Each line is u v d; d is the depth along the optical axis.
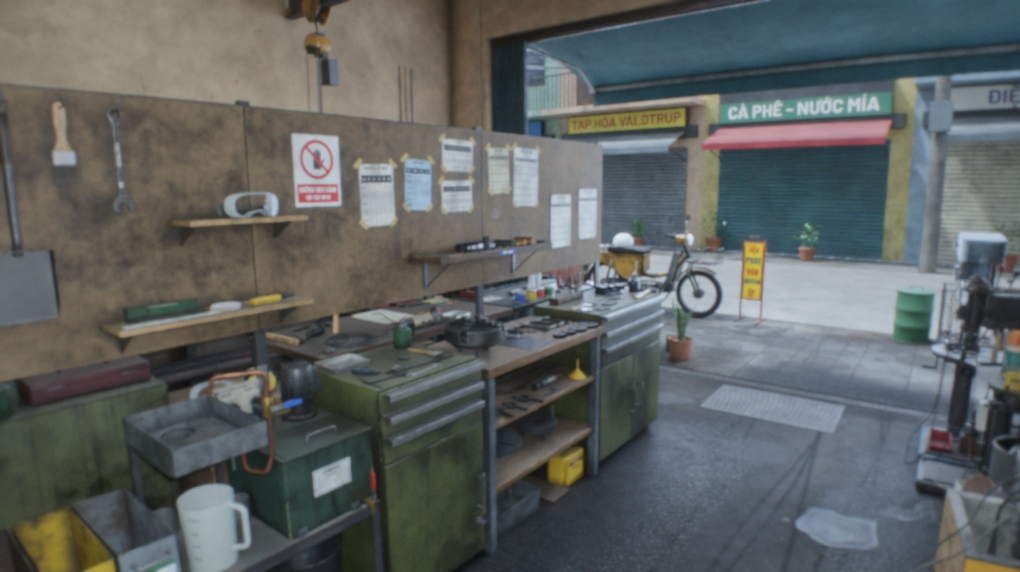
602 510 2.700
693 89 5.969
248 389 1.872
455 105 5.770
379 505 1.914
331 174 2.110
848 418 3.725
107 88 3.434
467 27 5.544
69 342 1.506
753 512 2.652
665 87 6.148
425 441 2.006
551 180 3.230
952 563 1.551
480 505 2.284
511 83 5.418
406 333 2.327
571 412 3.142
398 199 2.375
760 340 5.722
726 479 2.969
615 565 2.292
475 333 2.319
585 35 5.357
